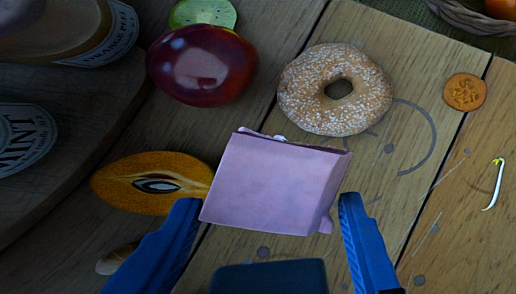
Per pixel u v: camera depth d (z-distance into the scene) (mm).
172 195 317
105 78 322
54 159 314
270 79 361
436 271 379
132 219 333
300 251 356
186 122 345
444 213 384
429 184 383
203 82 291
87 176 330
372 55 380
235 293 120
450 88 388
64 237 326
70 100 317
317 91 348
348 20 378
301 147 228
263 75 360
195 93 293
